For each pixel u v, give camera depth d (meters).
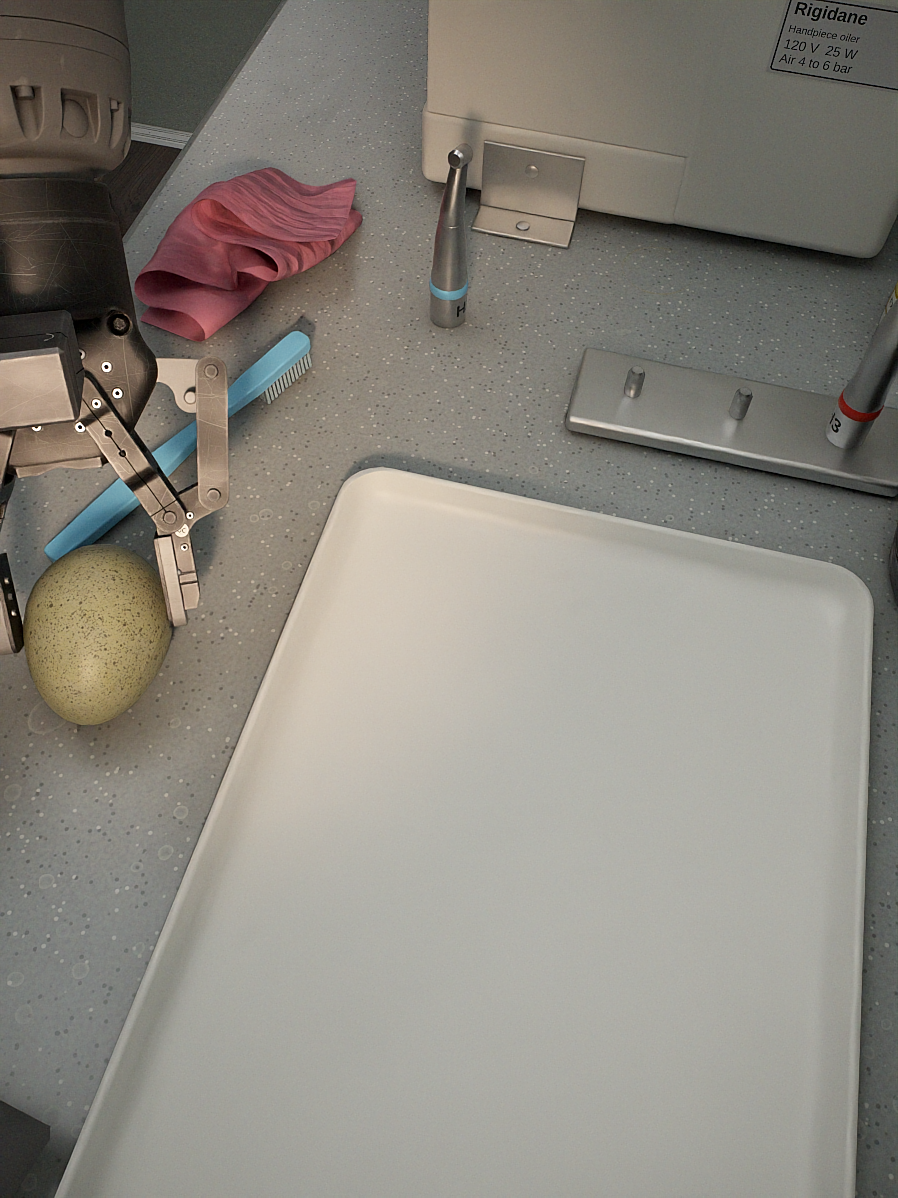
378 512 0.505
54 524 0.501
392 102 0.703
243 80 0.712
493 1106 0.363
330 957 0.389
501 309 0.594
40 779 0.429
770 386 0.549
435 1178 0.351
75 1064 0.370
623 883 0.408
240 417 0.542
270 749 0.433
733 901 0.406
